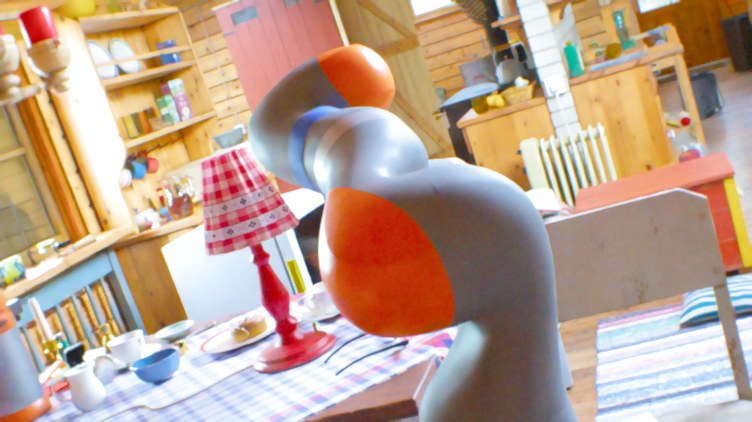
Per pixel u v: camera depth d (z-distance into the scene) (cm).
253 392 166.7
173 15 423.0
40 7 183.3
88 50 345.0
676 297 360.5
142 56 382.8
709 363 293.3
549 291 101.5
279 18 734.3
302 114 127.2
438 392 105.2
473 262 95.8
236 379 177.8
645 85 449.8
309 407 149.9
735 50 873.2
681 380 288.7
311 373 166.3
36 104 346.8
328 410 146.0
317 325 195.9
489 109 485.3
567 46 455.8
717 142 605.1
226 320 228.3
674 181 360.2
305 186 127.9
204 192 169.4
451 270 95.4
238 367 185.2
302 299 220.2
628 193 366.0
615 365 317.0
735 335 170.2
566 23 557.5
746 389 172.3
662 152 457.9
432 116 771.5
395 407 140.3
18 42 342.2
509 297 99.2
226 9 741.9
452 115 552.8
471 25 1046.8
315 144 119.7
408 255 94.6
